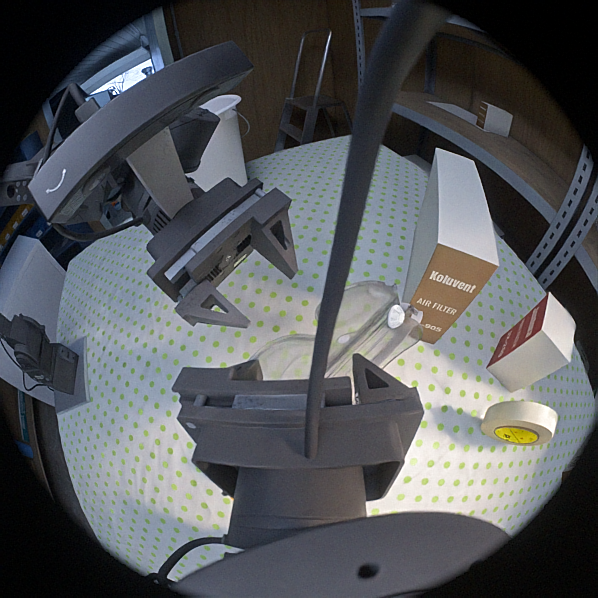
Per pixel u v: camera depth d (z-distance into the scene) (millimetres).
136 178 159
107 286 491
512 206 752
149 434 309
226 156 406
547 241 369
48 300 633
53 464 749
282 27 897
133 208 170
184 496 254
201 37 775
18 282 450
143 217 160
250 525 56
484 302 378
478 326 356
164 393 348
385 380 131
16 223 732
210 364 372
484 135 507
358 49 568
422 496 231
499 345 319
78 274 540
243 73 88
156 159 110
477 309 373
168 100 72
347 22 807
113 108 57
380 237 478
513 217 773
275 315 408
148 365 376
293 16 822
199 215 159
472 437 264
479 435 262
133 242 563
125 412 329
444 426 283
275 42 1002
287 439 84
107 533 167
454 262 211
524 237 752
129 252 544
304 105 1106
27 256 487
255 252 486
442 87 717
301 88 1399
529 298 366
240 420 90
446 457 257
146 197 160
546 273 402
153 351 390
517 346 240
